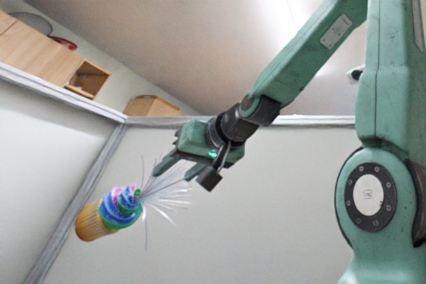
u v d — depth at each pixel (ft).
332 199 2.806
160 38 7.559
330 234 2.615
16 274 2.347
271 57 8.414
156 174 1.369
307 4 6.269
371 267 0.587
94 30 7.258
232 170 3.024
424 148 0.794
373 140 0.770
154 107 9.091
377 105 0.788
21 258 2.382
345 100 11.521
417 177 0.653
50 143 2.613
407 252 0.568
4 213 2.271
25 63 5.580
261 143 3.207
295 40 1.315
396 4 1.005
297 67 1.291
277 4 6.280
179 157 1.279
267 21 6.840
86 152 2.958
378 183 0.660
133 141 3.277
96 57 8.010
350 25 1.379
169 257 2.545
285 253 2.533
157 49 8.070
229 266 2.487
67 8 6.483
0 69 2.202
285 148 3.160
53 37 6.378
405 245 0.576
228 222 2.708
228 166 1.466
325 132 3.267
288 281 2.405
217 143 1.276
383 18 1.003
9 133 2.308
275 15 6.629
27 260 2.425
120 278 2.460
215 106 12.330
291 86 1.321
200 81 10.003
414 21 1.029
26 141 2.425
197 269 2.481
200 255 2.546
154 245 2.608
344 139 3.204
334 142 3.185
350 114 13.126
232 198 2.844
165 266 2.503
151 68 9.139
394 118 0.733
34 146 2.484
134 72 9.365
